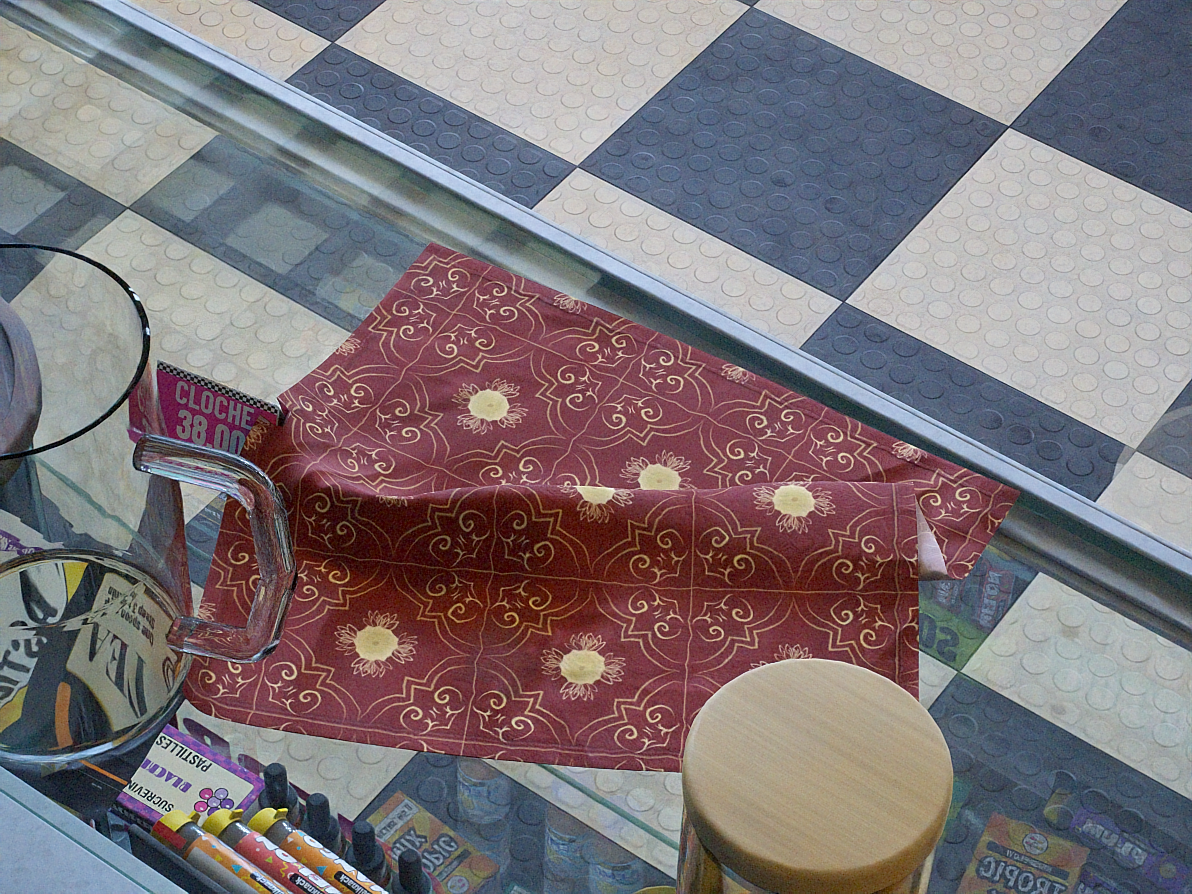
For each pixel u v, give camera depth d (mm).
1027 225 2550
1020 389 2410
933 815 811
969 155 2613
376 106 2641
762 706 836
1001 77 2691
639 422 1086
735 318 1126
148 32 1241
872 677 844
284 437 1047
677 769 974
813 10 2753
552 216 2544
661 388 1099
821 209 2558
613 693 997
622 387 1099
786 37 2724
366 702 991
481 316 1124
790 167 2596
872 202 2566
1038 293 2490
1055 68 2702
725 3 2757
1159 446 2368
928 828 808
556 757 977
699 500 1043
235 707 988
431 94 2654
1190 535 2301
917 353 2436
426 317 1123
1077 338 2453
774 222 2545
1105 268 2514
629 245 2520
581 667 1004
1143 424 2385
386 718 987
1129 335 2457
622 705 993
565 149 2606
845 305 2474
